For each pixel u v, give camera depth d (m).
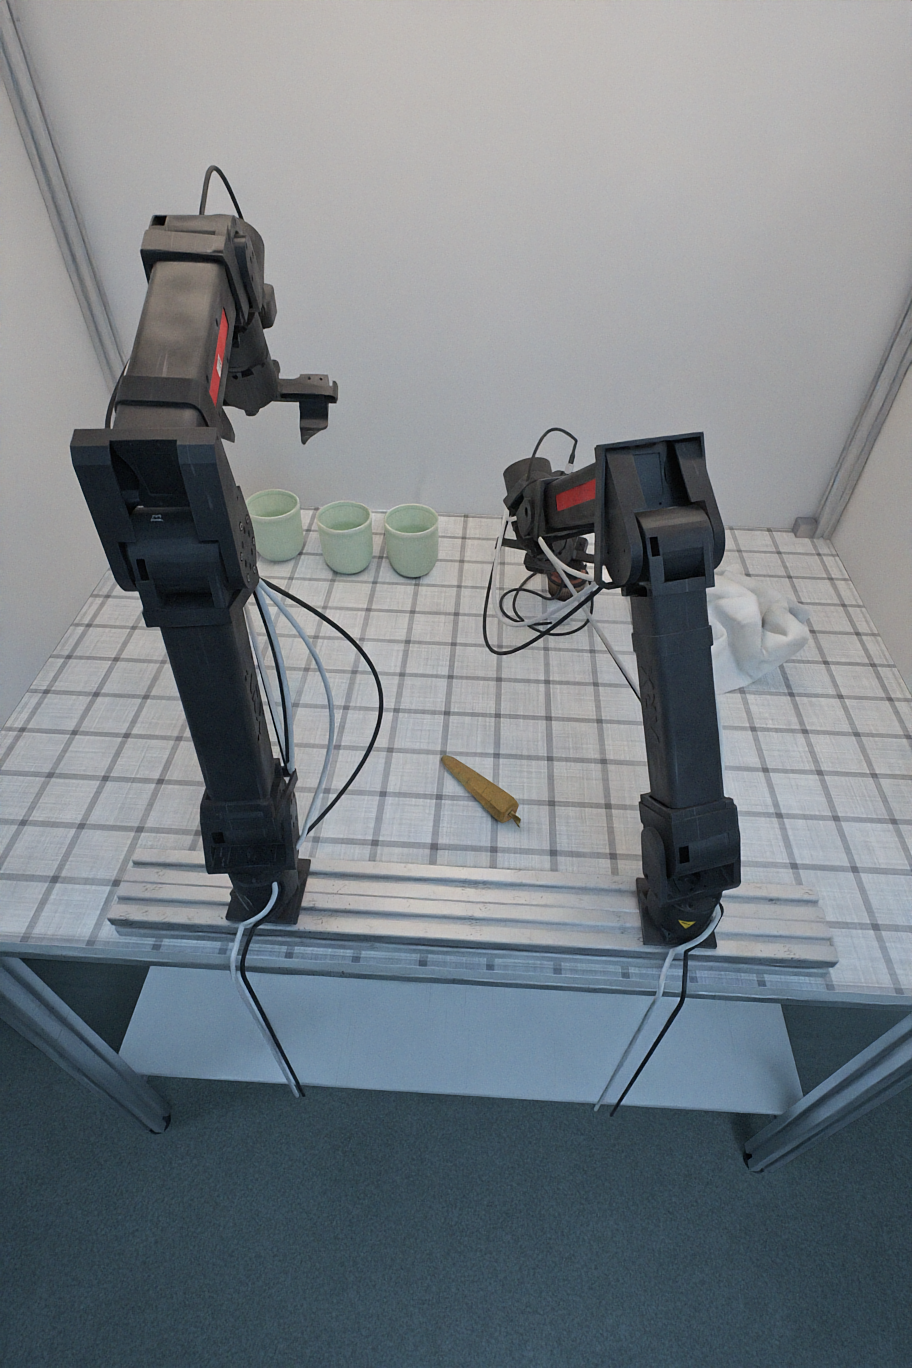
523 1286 1.215
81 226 0.980
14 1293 1.194
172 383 0.456
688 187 0.922
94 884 0.766
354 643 0.634
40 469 0.965
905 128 0.869
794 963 0.692
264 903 0.680
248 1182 1.309
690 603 0.594
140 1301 1.190
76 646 1.023
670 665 0.597
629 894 0.736
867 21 0.804
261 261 0.649
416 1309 1.191
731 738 0.930
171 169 0.937
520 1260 1.239
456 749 0.907
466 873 0.741
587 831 0.827
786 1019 1.532
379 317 1.054
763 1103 1.209
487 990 1.331
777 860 0.805
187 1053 1.244
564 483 0.729
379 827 0.824
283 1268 1.224
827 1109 1.051
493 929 0.699
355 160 0.920
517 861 0.797
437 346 1.079
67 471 1.026
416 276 1.012
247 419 1.178
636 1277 1.226
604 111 0.872
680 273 0.993
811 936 0.702
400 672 1.001
